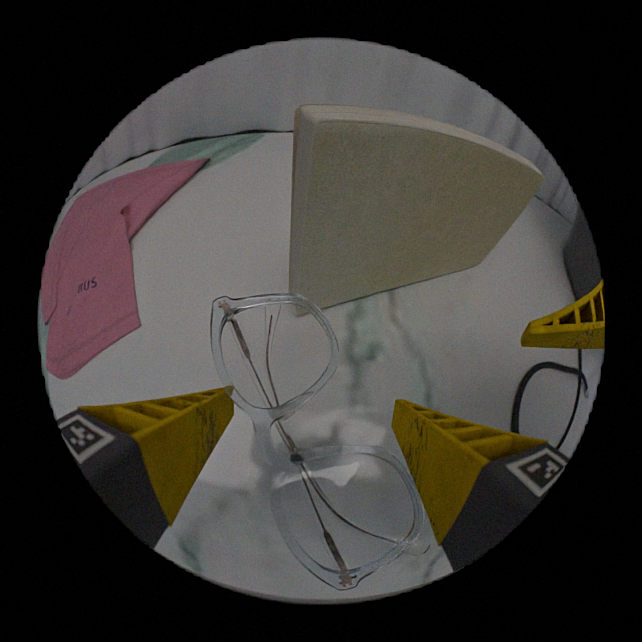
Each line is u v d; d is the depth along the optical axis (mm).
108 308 192
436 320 221
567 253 282
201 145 320
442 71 188
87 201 263
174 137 316
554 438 176
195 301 207
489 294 242
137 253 223
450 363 205
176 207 253
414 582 110
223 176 281
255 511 145
